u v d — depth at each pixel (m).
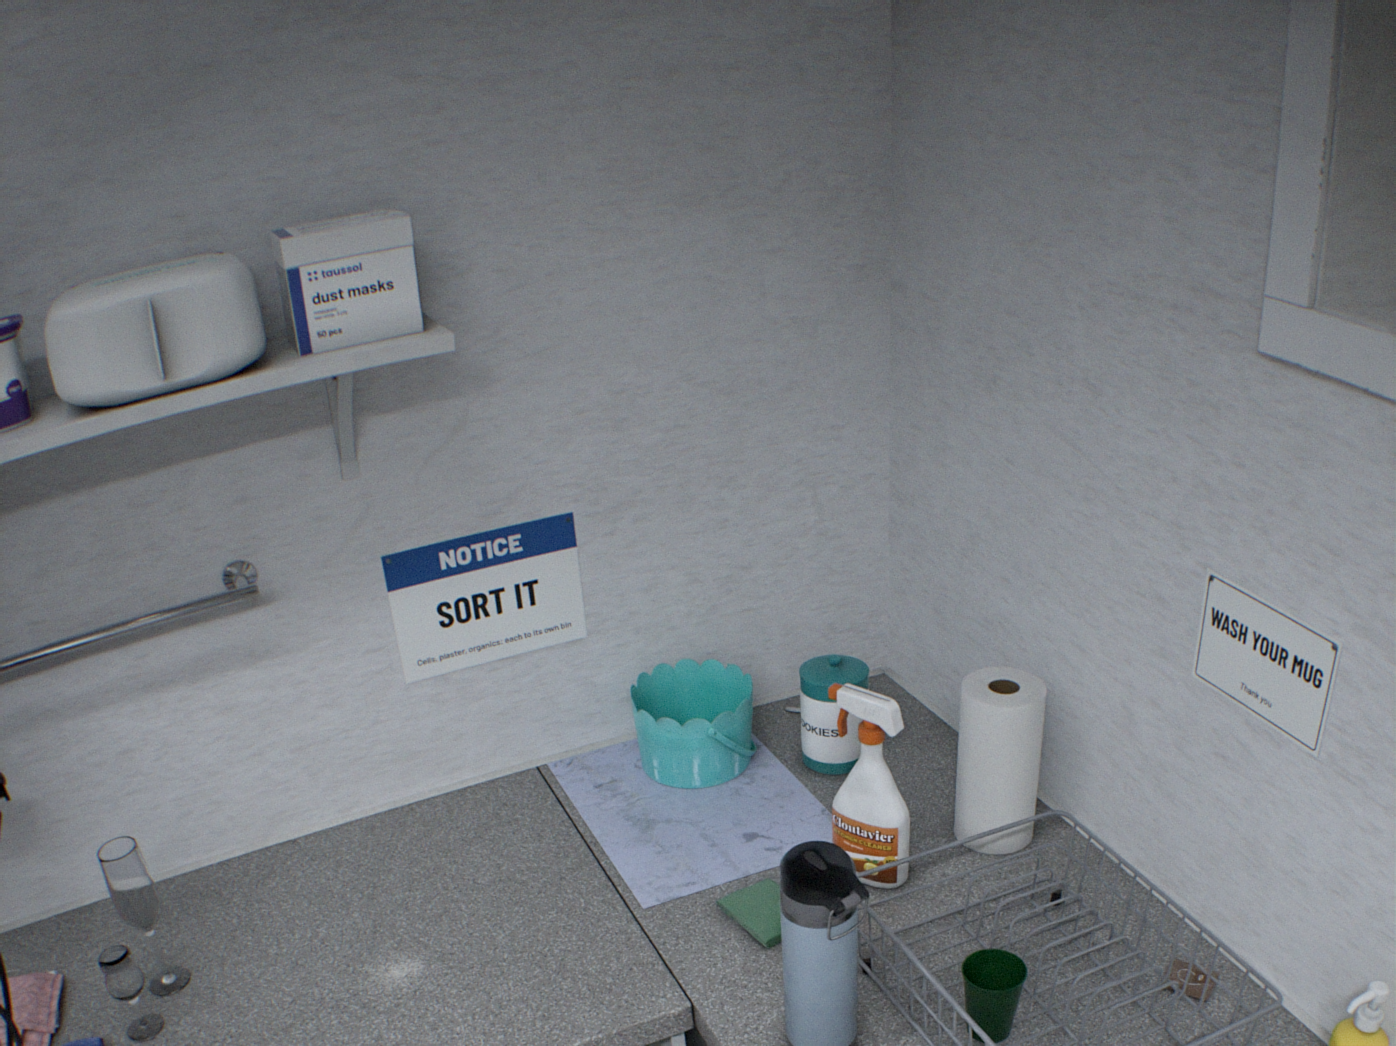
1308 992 1.431
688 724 1.768
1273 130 1.039
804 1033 1.373
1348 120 0.973
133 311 1.110
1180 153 1.158
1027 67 1.302
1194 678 1.449
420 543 1.637
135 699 1.551
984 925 1.592
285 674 1.644
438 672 1.757
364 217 1.266
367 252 1.233
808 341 1.734
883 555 2.012
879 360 1.804
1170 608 1.446
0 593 1.377
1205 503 1.331
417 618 1.695
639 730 1.827
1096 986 1.497
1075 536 1.564
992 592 1.781
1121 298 1.328
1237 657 1.367
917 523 1.903
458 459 1.596
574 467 1.683
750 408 1.755
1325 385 1.117
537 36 1.310
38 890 1.618
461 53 1.282
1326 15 0.912
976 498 1.737
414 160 1.337
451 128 1.334
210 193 1.242
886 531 1.988
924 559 1.920
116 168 1.169
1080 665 1.648
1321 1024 1.425
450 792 1.861
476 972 1.533
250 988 1.511
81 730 1.532
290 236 1.189
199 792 1.672
